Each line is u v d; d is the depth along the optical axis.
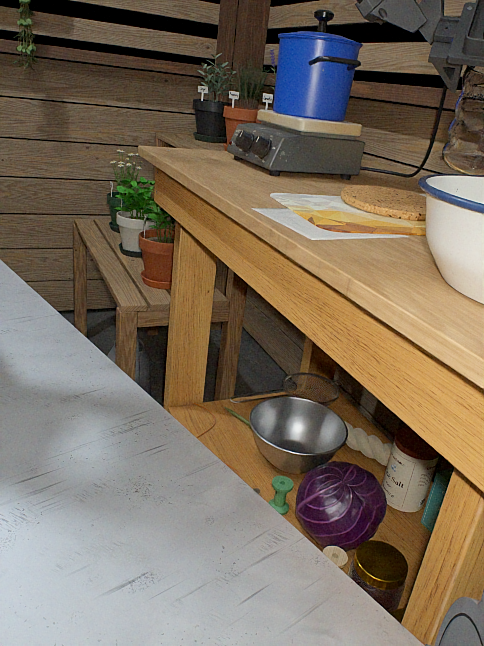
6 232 2.123
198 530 0.404
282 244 0.589
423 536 1.008
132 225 1.605
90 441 0.484
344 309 0.543
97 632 0.323
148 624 0.331
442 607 0.500
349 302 0.535
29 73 1.931
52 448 0.470
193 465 0.471
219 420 1.274
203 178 0.853
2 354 0.605
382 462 1.175
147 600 0.346
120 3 1.951
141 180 1.616
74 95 2.017
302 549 0.399
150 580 0.360
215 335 2.341
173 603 0.346
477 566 0.490
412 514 1.059
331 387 1.476
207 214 0.872
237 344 1.498
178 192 0.999
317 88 0.947
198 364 1.285
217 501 0.434
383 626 0.348
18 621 0.324
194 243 1.151
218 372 1.546
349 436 1.214
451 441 0.424
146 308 1.344
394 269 0.517
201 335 1.254
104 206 2.230
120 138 2.143
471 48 0.492
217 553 0.387
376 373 0.504
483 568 0.496
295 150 0.940
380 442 1.187
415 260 0.555
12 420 0.499
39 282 2.255
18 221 2.124
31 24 1.743
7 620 0.323
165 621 0.334
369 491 0.916
